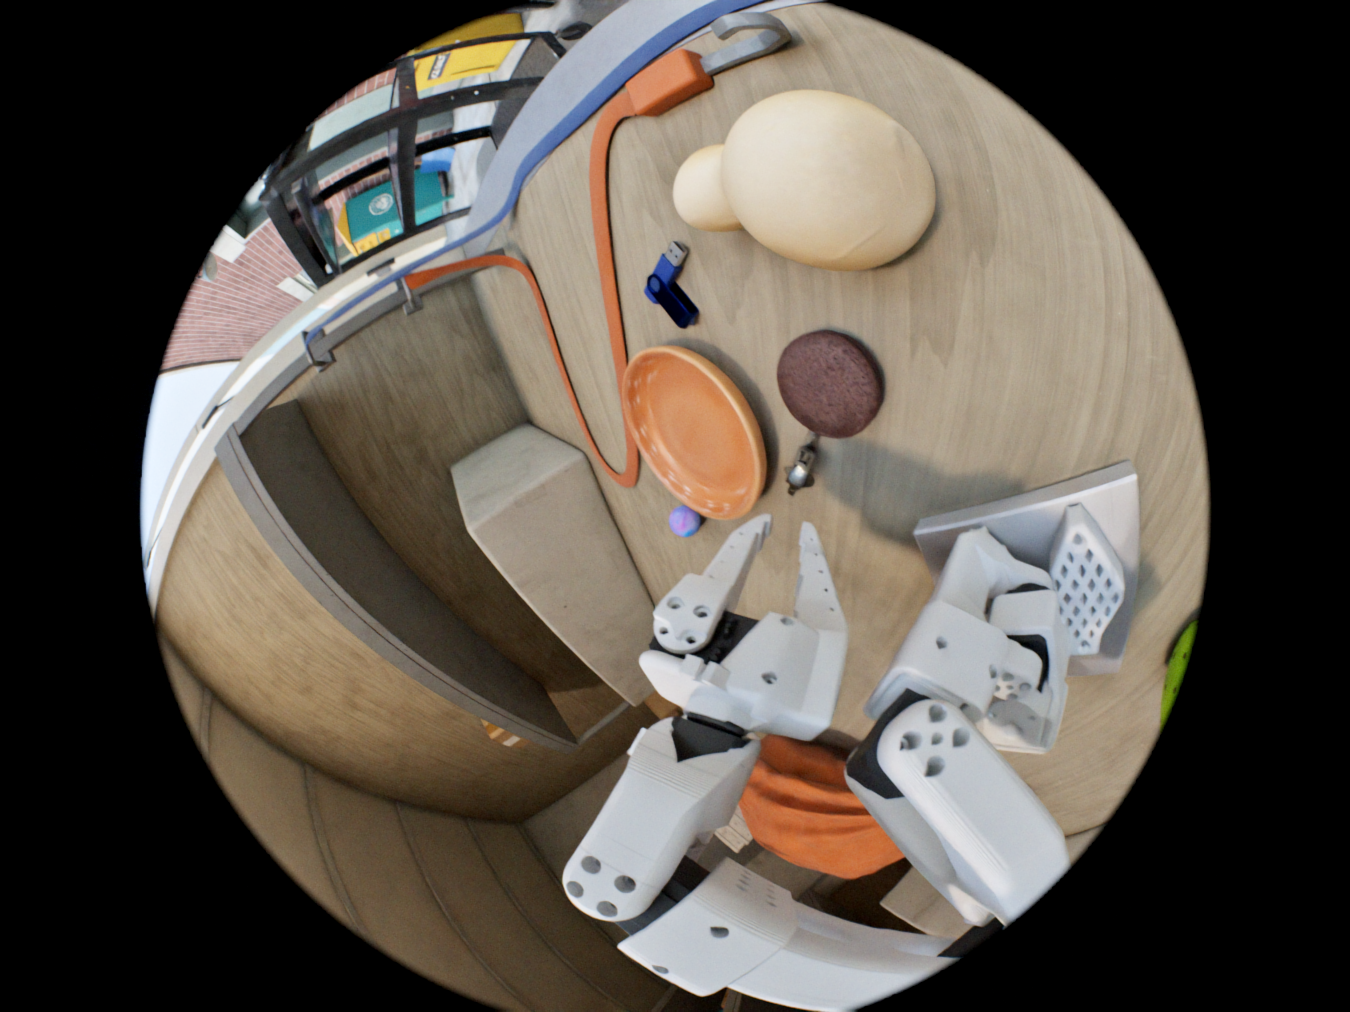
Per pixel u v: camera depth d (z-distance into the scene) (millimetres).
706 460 285
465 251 475
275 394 191
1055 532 79
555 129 136
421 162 1007
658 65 53
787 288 145
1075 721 72
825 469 202
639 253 200
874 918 372
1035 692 59
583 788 1820
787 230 72
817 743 534
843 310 130
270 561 386
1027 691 56
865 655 273
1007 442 97
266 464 226
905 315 108
